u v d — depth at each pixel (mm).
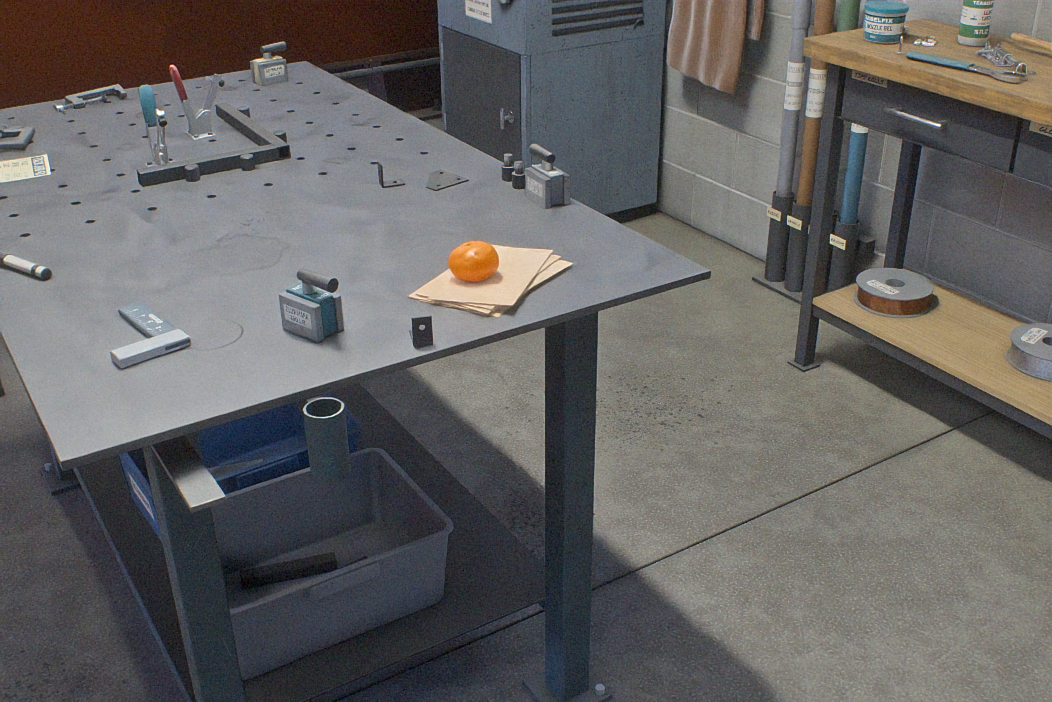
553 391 1730
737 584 2307
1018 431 2810
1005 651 2121
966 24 2629
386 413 2503
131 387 1322
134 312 1480
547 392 1748
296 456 2072
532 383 3049
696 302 3485
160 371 1356
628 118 3861
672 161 4027
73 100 2379
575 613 1923
